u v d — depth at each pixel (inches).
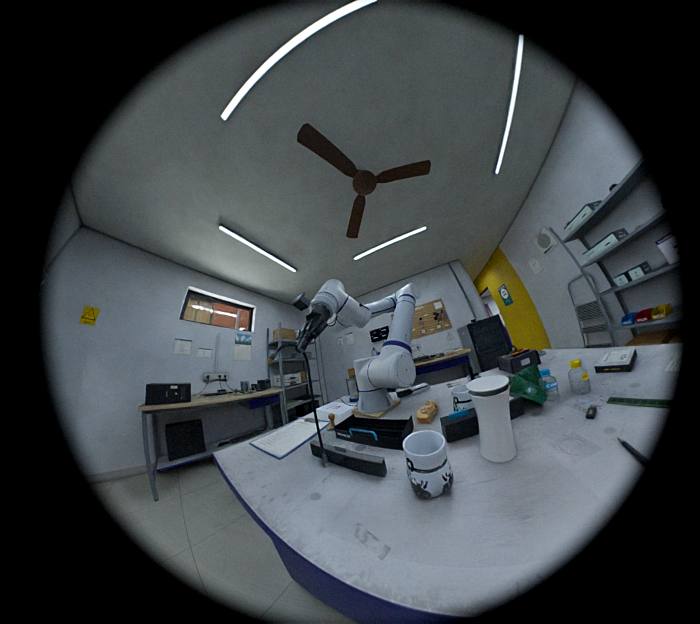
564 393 6.26
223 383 50.54
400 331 26.09
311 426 19.80
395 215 55.29
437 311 95.25
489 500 2.91
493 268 98.84
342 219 53.43
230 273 62.30
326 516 4.31
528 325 70.95
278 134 19.16
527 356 16.41
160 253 30.18
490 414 6.70
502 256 81.08
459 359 64.12
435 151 28.50
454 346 84.65
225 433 40.30
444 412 16.15
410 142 26.40
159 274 31.16
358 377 25.97
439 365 68.32
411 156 30.84
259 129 16.19
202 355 45.43
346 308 20.74
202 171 18.13
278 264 69.25
